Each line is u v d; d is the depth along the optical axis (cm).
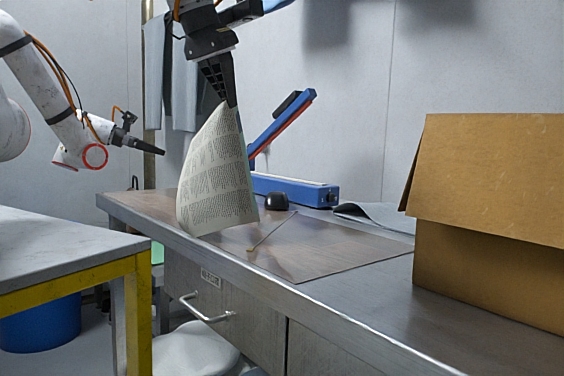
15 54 100.1
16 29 99.8
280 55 144.7
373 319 42.7
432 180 47.5
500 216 41.2
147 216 87.1
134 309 59.7
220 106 71.1
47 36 199.8
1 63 189.0
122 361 119.6
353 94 119.9
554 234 37.2
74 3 205.4
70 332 185.6
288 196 108.6
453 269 48.4
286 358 57.2
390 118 110.5
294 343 54.9
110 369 166.2
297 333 54.2
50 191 210.3
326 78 128.0
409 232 78.6
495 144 42.9
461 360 35.4
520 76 84.9
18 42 99.7
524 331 41.0
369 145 116.5
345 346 43.4
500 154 42.3
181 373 109.9
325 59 127.9
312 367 52.3
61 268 48.3
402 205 54.1
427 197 47.6
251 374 109.8
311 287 50.6
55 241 57.1
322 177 132.0
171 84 196.7
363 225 85.7
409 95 105.7
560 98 79.4
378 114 113.5
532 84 83.2
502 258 43.9
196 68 165.4
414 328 41.1
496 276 44.5
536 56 82.2
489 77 90.0
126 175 234.0
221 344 114.8
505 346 38.0
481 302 46.0
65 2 202.6
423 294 50.0
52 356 172.9
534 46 82.3
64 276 49.0
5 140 60.6
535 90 82.9
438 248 49.7
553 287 40.1
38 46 105.1
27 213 73.6
